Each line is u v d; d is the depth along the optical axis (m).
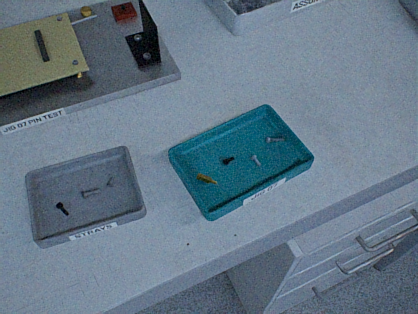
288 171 0.340
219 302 1.172
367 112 0.394
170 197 0.344
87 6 0.444
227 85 0.413
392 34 0.455
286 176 0.340
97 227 0.317
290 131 0.362
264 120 0.385
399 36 0.453
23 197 0.344
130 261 0.314
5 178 0.354
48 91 0.390
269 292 0.819
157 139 0.376
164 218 0.334
